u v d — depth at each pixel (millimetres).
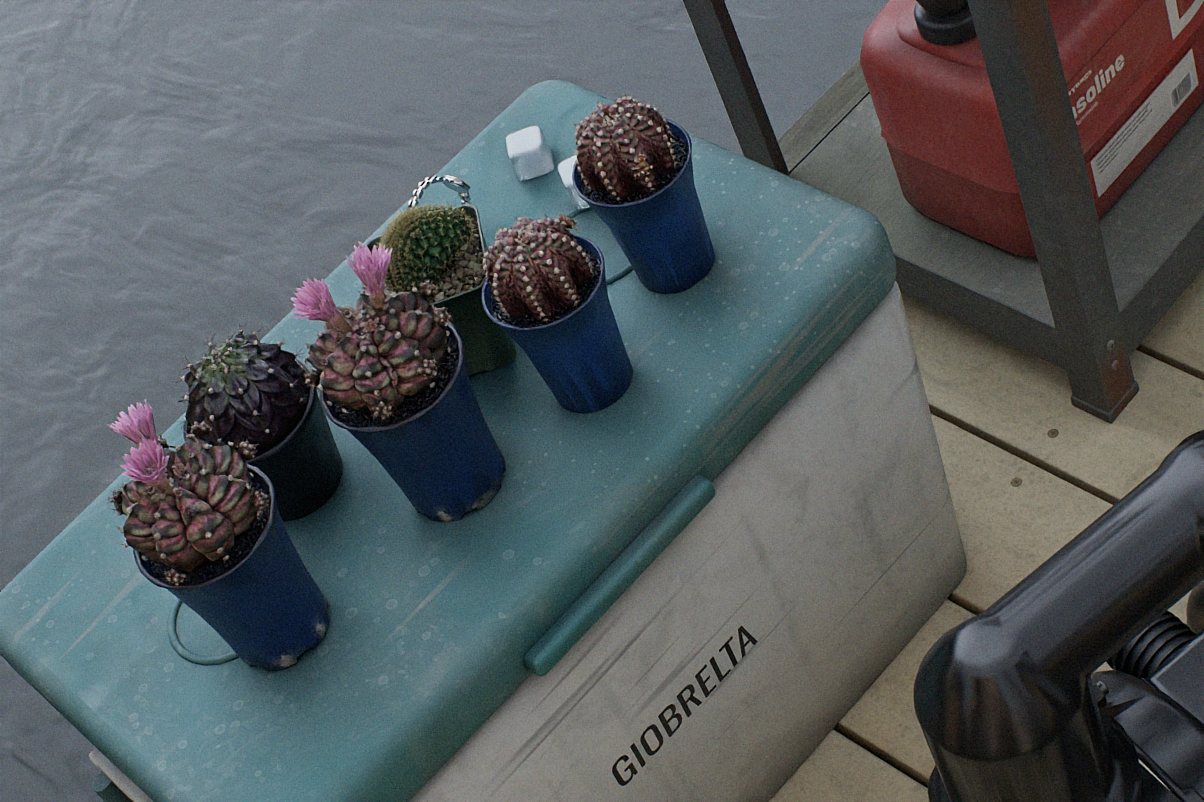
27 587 1414
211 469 1214
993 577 1631
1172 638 1182
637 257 1373
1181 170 1712
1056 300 1612
